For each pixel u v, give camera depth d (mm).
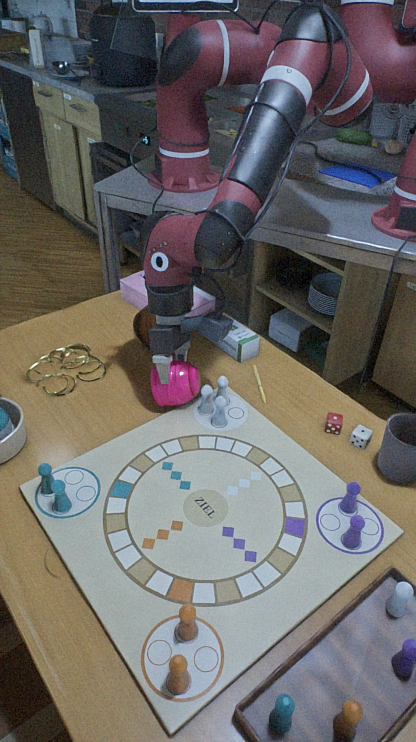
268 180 829
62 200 3418
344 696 624
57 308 2674
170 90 1243
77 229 3443
